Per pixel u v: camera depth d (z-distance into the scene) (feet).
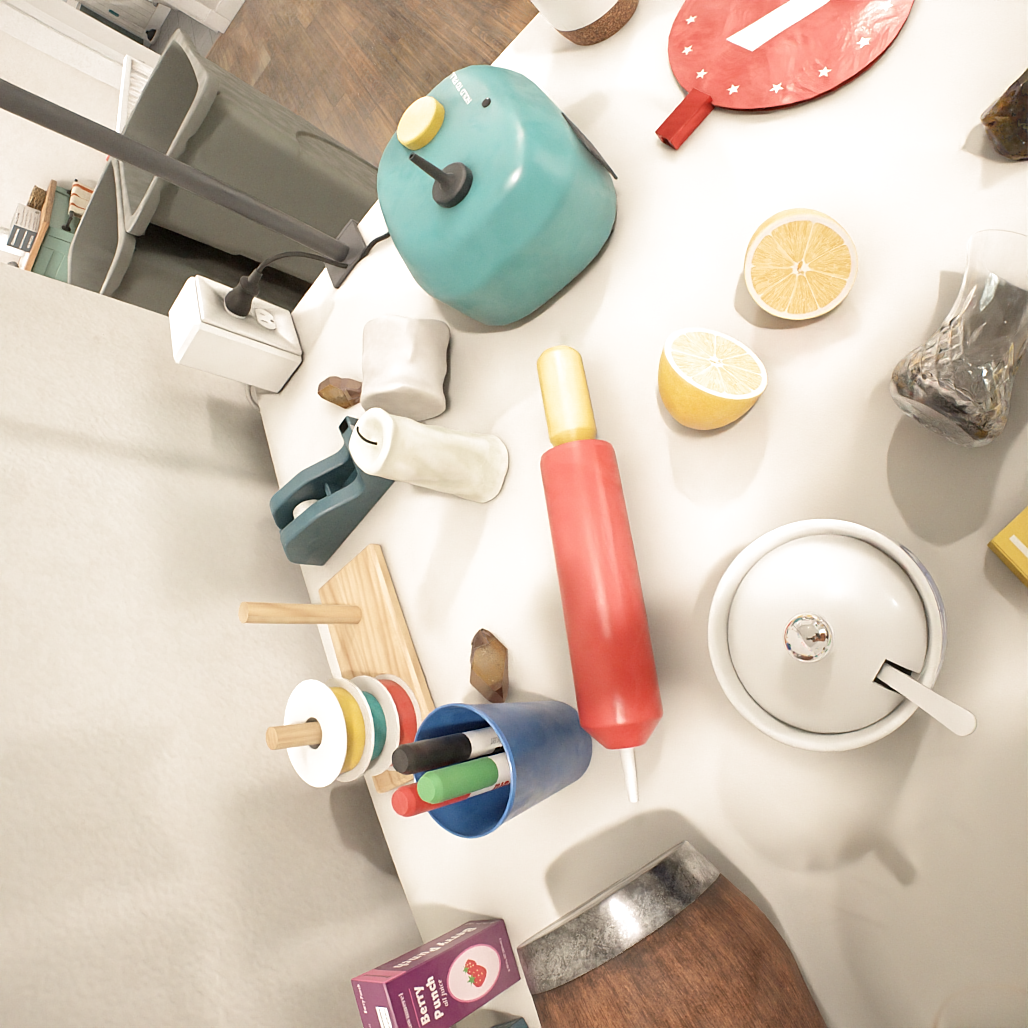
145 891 1.178
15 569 1.412
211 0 11.503
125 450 1.915
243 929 1.273
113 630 1.527
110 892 1.124
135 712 1.436
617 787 1.214
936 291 0.951
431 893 1.484
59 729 1.268
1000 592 0.834
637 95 1.435
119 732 1.373
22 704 1.236
